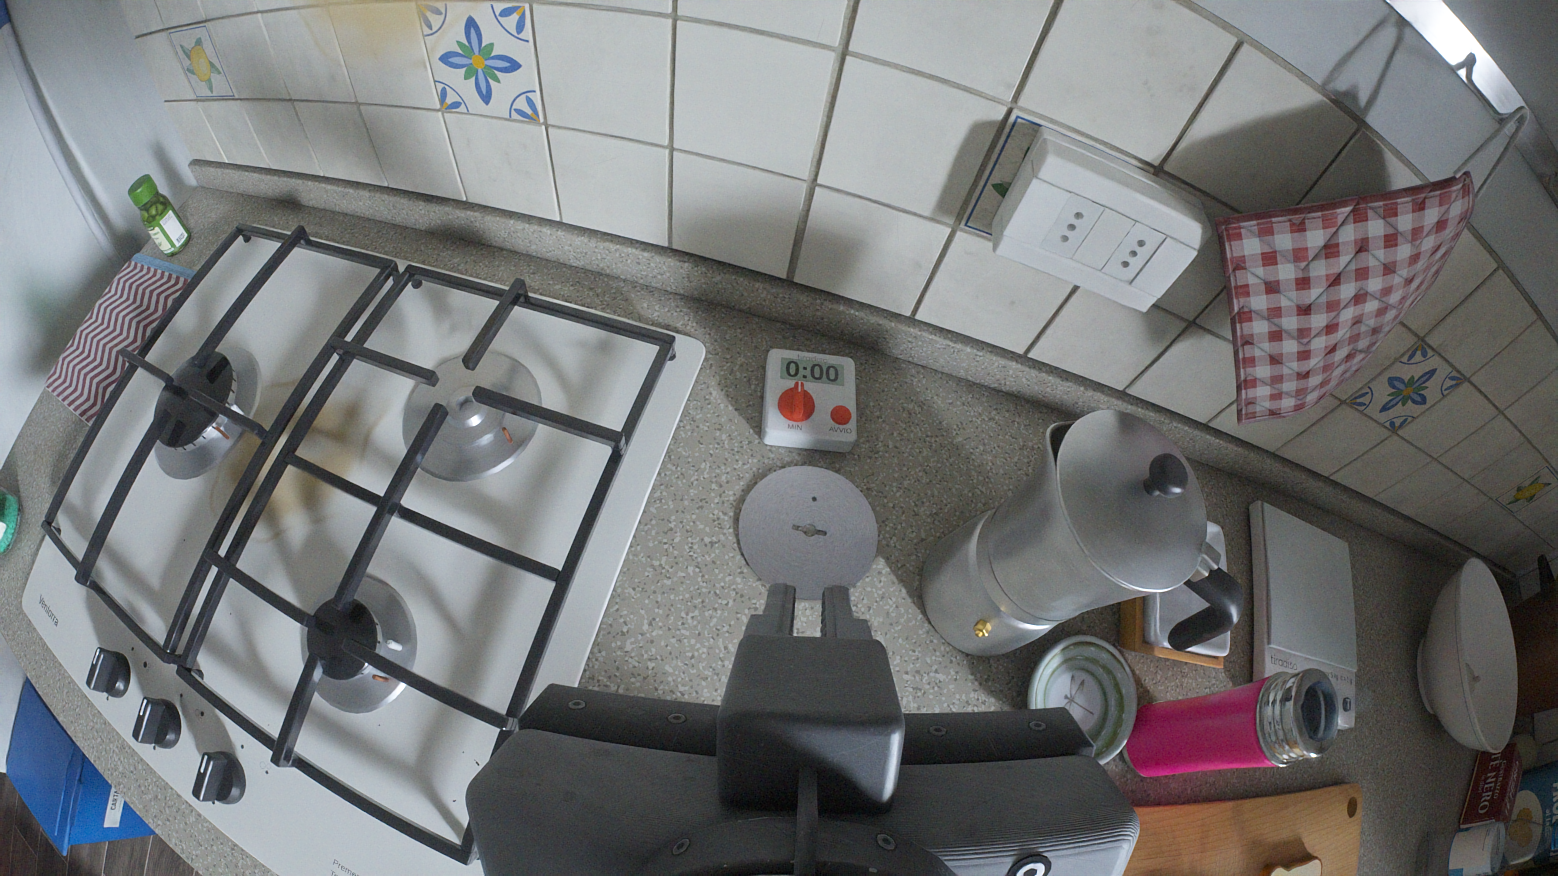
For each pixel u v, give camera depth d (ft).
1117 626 1.296
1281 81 0.689
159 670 0.861
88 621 0.840
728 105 1.122
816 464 1.427
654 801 0.294
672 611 1.204
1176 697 1.206
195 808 0.732
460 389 1.333
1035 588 0.917
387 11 1.015
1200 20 0.678
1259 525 1.441
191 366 1.199
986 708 1.168
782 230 1.382
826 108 1.088
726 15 0.949
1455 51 0.431
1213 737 0.861
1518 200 0.527
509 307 1.374
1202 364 1.312
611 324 1.444
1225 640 1.135
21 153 1.248
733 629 1.202
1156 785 1.085
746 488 1.372
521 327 1.500
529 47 1.077
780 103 1.091
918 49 0.918
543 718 0.375
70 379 1.159
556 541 1.228
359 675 0.966
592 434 1.219
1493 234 0.628
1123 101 0.863
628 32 1.016
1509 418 0.901
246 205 1.661
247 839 0.741
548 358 1.462
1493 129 0.478
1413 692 1.222
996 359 1.514
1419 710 1.183
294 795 0.831
